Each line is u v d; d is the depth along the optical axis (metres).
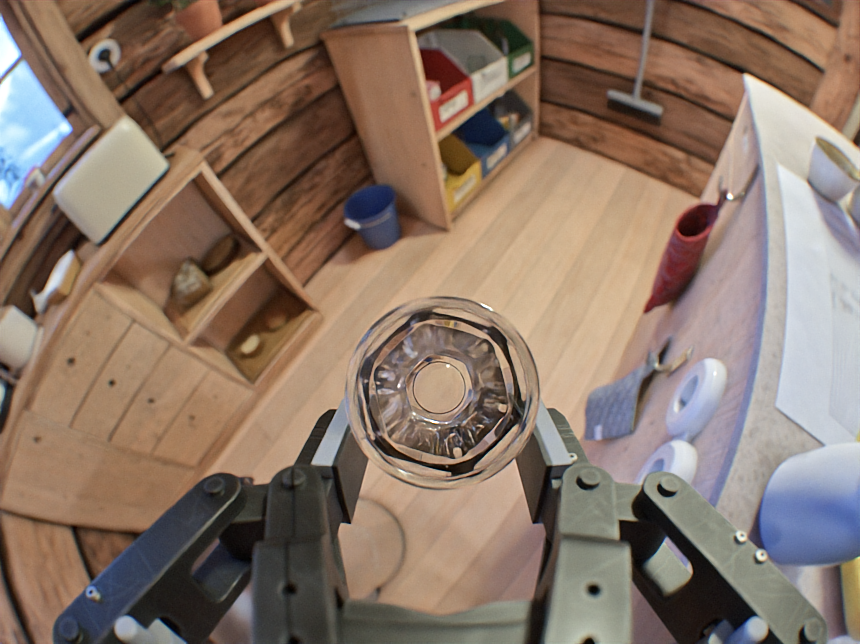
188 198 0.827
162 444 0.878
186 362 0.863
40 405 0.460
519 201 1.496
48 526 0.488
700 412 0.228
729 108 0.874
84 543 0.593
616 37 0.975
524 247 1.366
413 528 0.951
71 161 0.442
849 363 0.134
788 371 0.151
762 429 0.142
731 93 0.814
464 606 0.810
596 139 1.512
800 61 0.453
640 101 1.132
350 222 1.316
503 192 1.540
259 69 0.778
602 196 1.441
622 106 1.206
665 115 1.137
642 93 1.127
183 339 0.849
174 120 0.667
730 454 0.146
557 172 1.559
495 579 0.838
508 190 1.542
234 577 0.057
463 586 0.842
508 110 1.630
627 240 1.303
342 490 0.076
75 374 0.546
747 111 0.380
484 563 0.867
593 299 1.205
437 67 1.067
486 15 1.183
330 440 0.082
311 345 1.319
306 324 1.253
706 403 0.225
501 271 1.329
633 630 0.661
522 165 1.619
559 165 1.584
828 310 0.157
